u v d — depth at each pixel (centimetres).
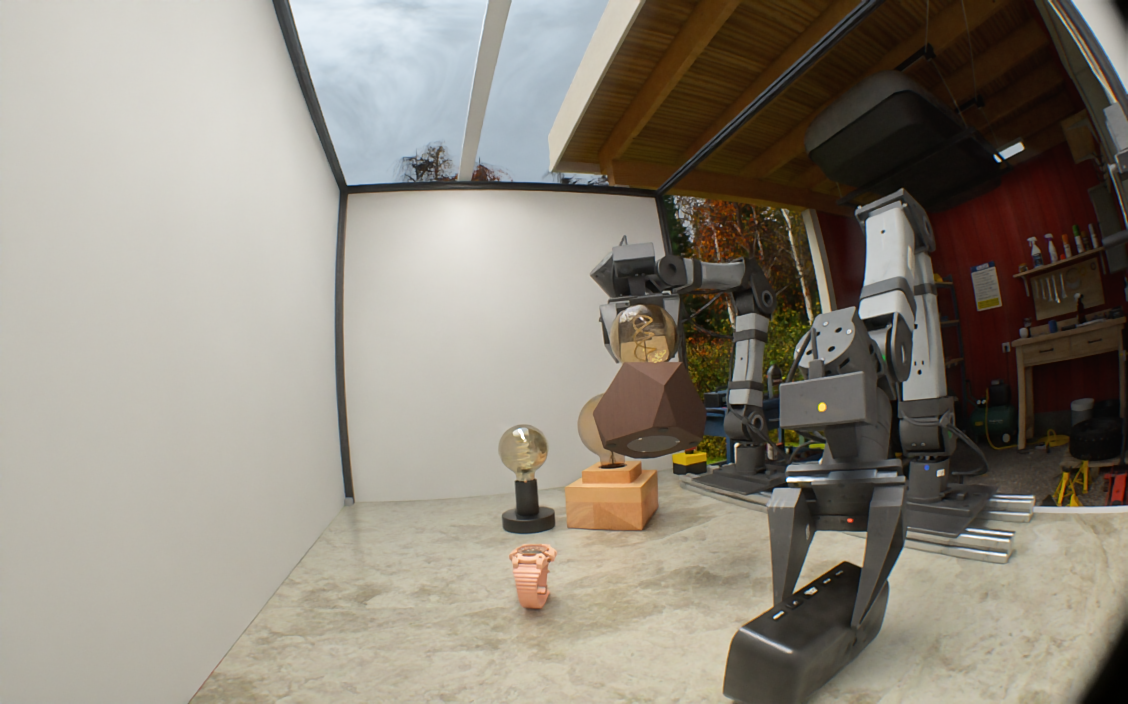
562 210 120.0
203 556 29.1
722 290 85.9
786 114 207.7
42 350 13.8
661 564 51.0
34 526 10.3
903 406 39.2
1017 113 121.3
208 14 27.6
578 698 25.1
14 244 11.0
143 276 25.5
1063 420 124.0
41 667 5.8
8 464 9.5
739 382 79.3
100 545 15.8
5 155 9.0
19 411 11.2
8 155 9.2
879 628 19.3
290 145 62.7
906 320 31.1
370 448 100.1
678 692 23.6
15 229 11.0
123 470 20.7
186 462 30.2
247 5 35.4
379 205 110.4
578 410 111.5
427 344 107.0
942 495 32.7
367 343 104.2
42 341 13.8
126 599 16.4
